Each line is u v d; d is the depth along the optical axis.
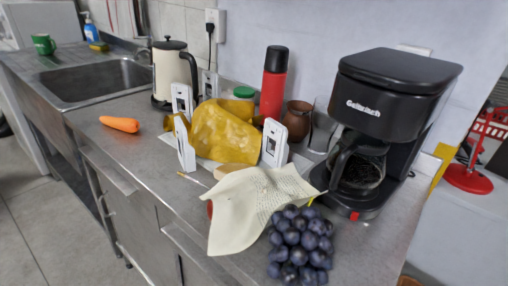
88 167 1.063
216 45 1.091
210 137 0.737
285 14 0.840
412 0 0.617
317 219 0.459
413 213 0.602
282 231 0.464
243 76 1.061
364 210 0.553
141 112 0.923
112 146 0.741
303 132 0.782
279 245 0.448
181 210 0.563
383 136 0.463
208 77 0.957
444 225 0.974
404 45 0.636
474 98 0.611
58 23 1.589
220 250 0.484
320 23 0.778
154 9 1.274
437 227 0.994
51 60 1.345
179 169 0.677
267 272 0.445
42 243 1.453
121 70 1.463
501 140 1.257
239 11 0.952
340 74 0.490
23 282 1.273
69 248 1.438
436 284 1.086
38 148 1.745
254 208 0.567
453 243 0.978
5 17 1.416
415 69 0.465
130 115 0.900
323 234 0.475
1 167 1.945
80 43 1.634
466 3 0.560
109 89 1.455
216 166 0.696
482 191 0.911
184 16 1.153
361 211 0.553
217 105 0.749
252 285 0.450
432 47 0.626
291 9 0.820
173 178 0.646
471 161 0.947
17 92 1.359
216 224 0.490
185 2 1.116
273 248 0.500
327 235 0.498
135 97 1.024
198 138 0.725
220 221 0.494
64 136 1.017
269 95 0.807
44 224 1.556
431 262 1.064
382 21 0.673
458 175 0.971
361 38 0.721
